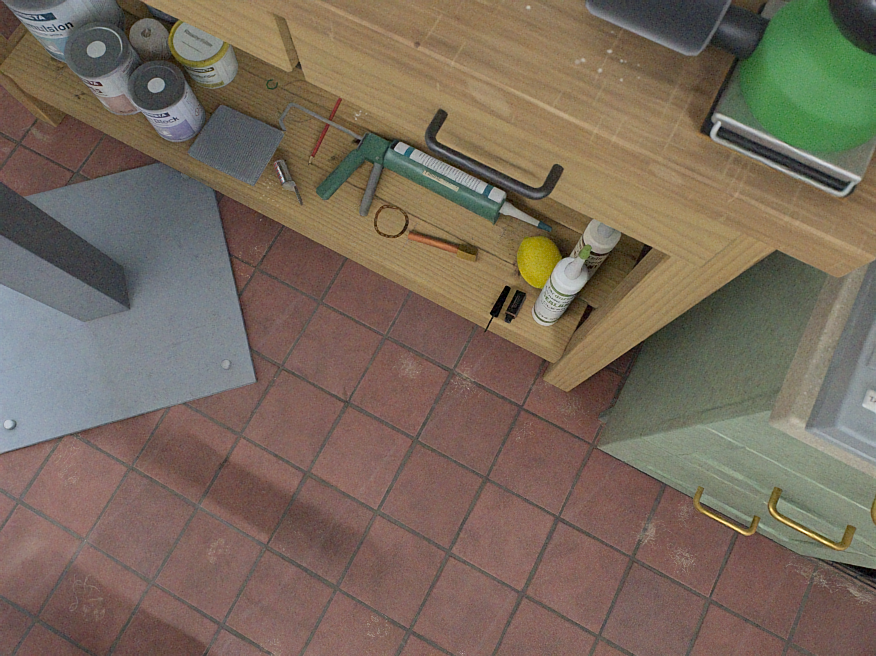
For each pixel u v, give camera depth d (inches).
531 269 42.17
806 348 21.13
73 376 50.86
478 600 47.26
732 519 48.61
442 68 17.88
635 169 17.65
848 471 23.98
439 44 17.62
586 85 17.29
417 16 17.83
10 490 49.27
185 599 47.37
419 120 22.73
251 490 49.21
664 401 34.78
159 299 52.35
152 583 47.70
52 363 51.12
